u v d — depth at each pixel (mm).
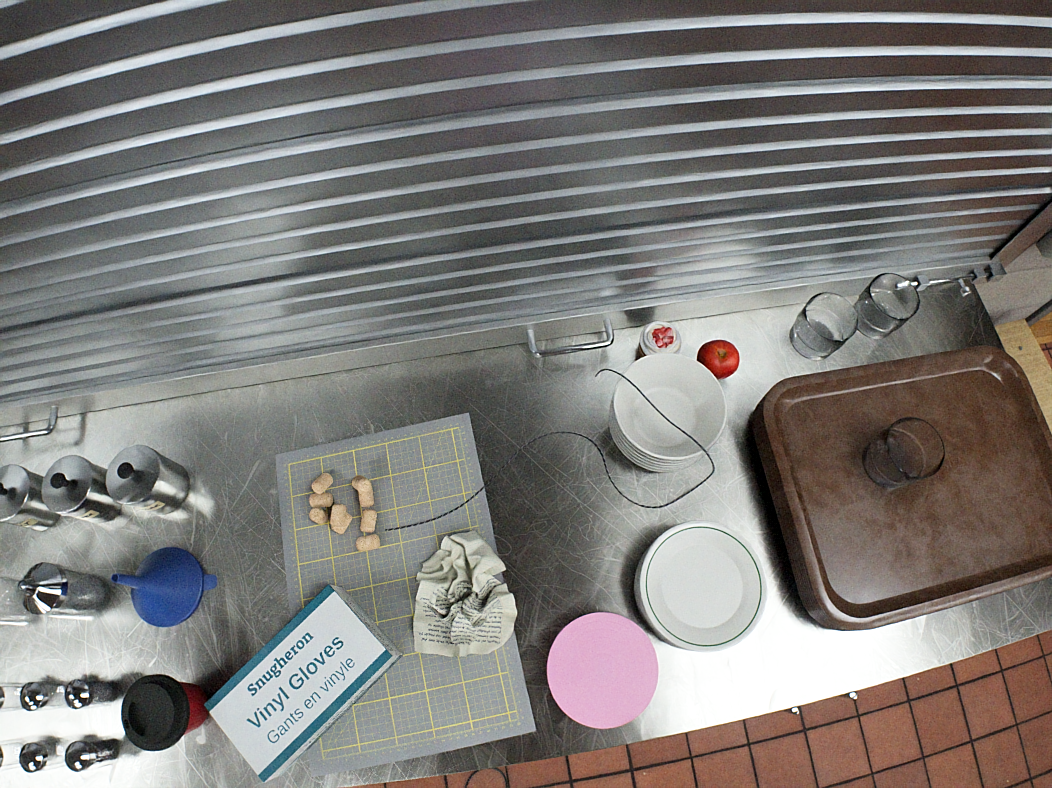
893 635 779
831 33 520
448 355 947
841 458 827
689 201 721
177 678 763
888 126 637
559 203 687
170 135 509
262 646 782
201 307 736
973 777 1439
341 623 731
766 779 1466
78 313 712
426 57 489
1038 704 1503
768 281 921
